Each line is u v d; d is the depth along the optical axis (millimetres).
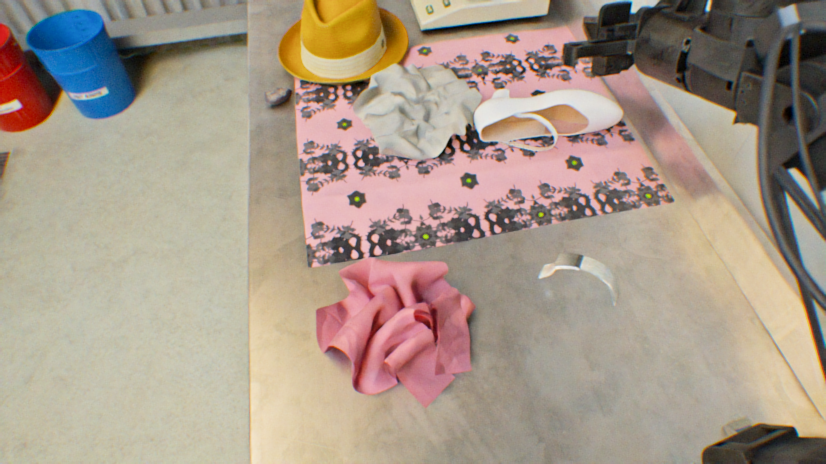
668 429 611
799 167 317
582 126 917
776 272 650
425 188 840
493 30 1113
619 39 436
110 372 1615
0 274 1844
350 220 809
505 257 763
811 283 273
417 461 596
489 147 898
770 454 426
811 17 299
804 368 629
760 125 297
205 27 2433
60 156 2202
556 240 779
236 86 2458
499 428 617
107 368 1623
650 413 623
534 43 1080
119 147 2226
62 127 2314
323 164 882
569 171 860
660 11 418
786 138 312
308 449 607
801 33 295
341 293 732
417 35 1107
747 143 801
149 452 1469
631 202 819
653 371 654
